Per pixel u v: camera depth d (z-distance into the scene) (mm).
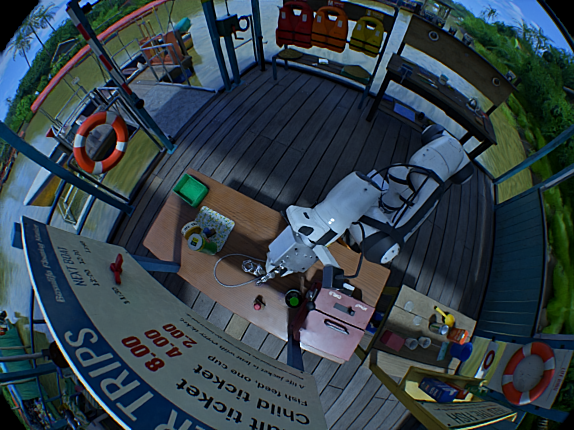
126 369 135
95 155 2034
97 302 199
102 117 920
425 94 1370
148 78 2572
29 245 110
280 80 2350
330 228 386
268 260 460
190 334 335
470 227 1795
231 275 835
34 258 111
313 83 2329
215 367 272
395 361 771
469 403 317
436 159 364
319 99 2226
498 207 1768
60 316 103
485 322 1295
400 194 798
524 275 991
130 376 130
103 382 88
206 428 124
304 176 1902
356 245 1729
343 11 1161
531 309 720
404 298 866
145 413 94
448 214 1831
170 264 751
